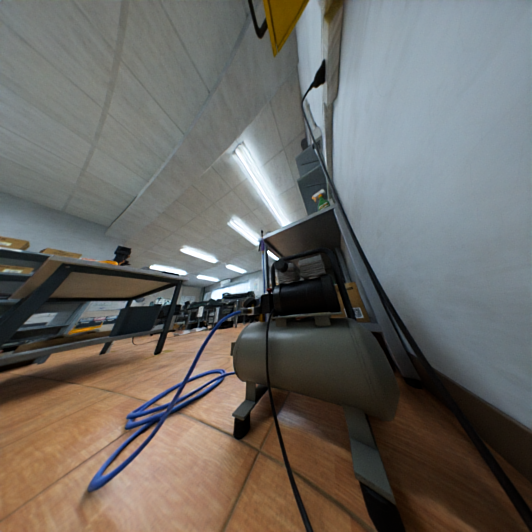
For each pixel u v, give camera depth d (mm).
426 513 190
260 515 187
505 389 202
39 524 247
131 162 1911
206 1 1134
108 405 494
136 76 1362
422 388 389
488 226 152
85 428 411
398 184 250
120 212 2660
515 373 183
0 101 1588
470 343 215
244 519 187
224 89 1261
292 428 278
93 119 1600
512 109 130
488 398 231
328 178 291
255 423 298
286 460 201
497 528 190
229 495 206
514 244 141
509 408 210
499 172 139
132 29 1217
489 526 190
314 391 253
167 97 1438
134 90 1421
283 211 2886
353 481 207
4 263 2214
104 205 2520
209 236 3521
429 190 197
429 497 201
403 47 213
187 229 3195
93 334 1323
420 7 192
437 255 211
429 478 216
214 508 200
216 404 375
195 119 1477
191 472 239
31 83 1471
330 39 387
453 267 194
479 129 146
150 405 433
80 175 2086
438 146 178
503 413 216
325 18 391
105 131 1668
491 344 190
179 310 4332
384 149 269
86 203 2490
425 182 200
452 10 163
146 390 533
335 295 300
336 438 256
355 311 535
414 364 397
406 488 205
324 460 227
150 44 1249
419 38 192
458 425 294
